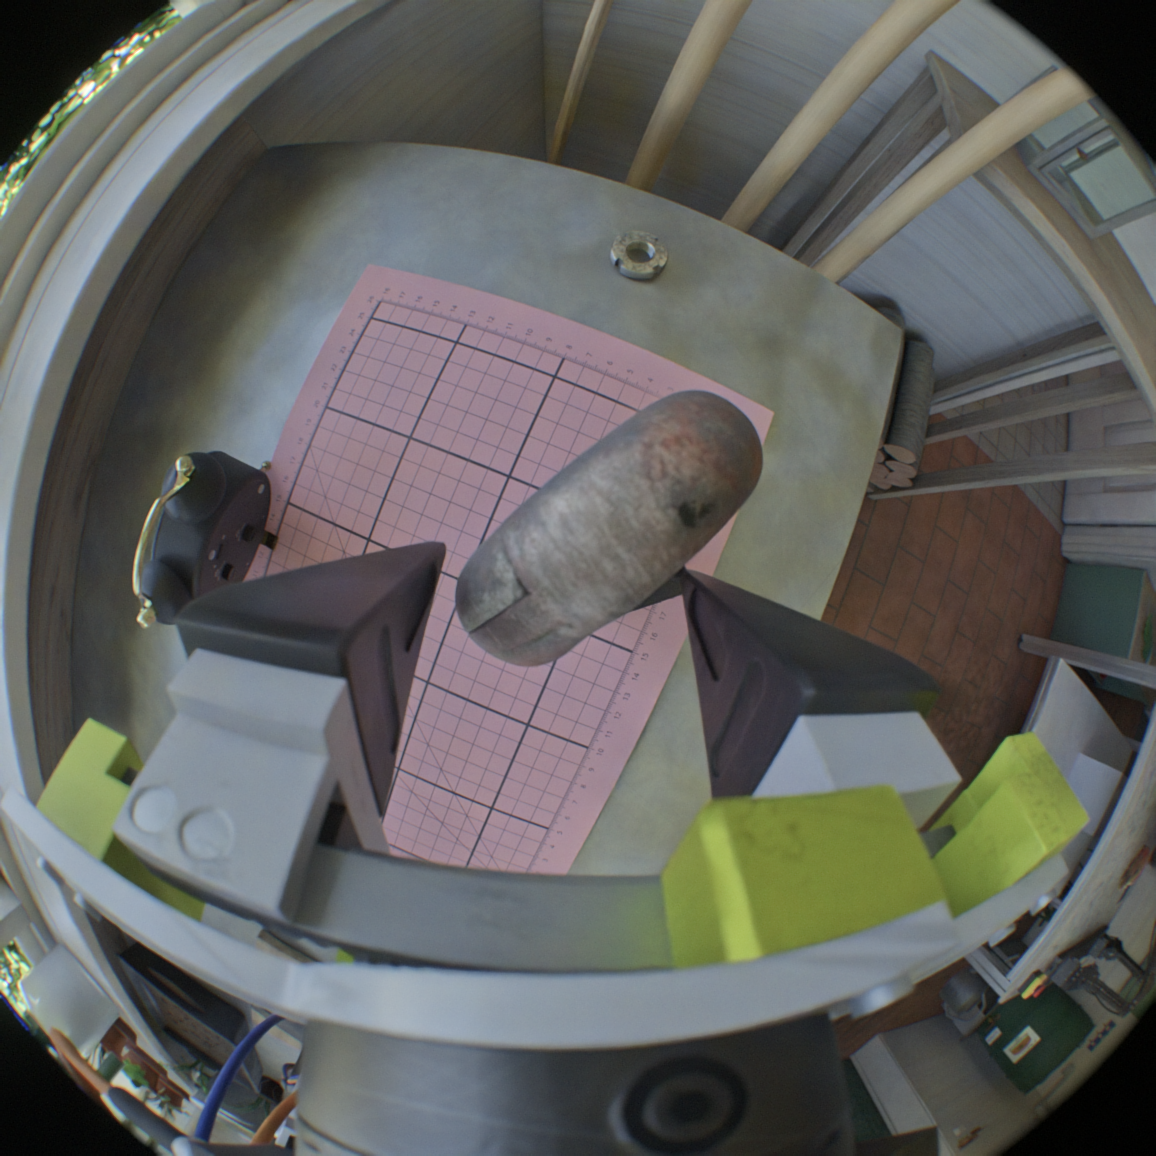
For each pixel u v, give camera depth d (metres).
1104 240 0.136
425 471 0.208
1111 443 0.830
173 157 0.093
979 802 0.054
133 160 0.084
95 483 0.200
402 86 0.274
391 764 0.069
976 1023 0.971
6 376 0.091
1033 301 0.439
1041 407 0.499
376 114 0.283
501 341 0.204
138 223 0.105
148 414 0.199
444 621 0.213
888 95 0.260
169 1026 0.206
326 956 0.231
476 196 0.199
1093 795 0.779
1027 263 0.375
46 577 0.169
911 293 0.673
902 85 0.223
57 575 0.181
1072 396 0.415
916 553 1.094
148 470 0.202
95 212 0.086
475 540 0.211
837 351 0.212
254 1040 0.063
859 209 0.403
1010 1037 0.610
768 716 0.062
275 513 0.206
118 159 0.080
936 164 0.167
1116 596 0.826
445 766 0.218
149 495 0.204
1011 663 1.140
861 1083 1.056
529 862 0.224
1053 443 1.089
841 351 0.212
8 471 0.098
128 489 0.202
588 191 0.200
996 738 1.160
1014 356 0.574
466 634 0.214
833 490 0.217
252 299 0.198
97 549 0.204
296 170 0.189
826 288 0.209
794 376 0.212
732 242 0.205
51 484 0.156
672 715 0.223
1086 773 0.864
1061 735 0.927
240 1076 0.211
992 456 1.082
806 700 0.054
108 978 0.136
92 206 0.085
